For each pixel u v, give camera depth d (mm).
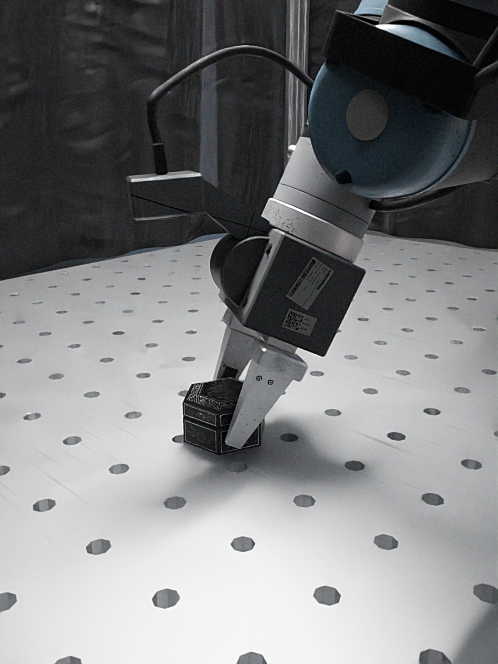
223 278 375
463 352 570
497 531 326
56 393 489
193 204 356
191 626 266
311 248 362
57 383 507
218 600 280
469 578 293
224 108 1085
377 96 226
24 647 256
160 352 572
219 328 636
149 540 319
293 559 305
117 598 281
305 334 376
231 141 1105
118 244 965
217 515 339
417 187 238
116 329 635
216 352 572
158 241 1029
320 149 248
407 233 1100
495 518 336
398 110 222
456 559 305
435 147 219
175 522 333
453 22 219
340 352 571
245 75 1085
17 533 325
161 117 974
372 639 259
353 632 263
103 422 442
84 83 878
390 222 1120
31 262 872
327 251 371
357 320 660
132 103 944
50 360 555
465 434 424
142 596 282
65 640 259
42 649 255
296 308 371
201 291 771
